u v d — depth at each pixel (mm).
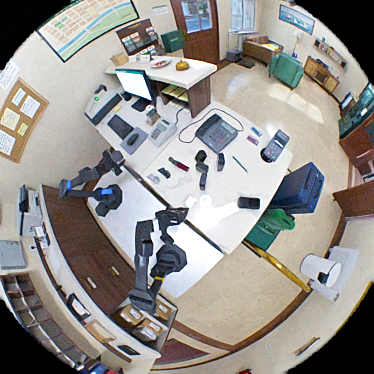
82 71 655
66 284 559
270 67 1421
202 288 1188
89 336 313
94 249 1094
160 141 769
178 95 697
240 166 686
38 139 696
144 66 633
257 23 1032
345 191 738
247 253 1203
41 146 775
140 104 931
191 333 986
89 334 337
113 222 858
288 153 642
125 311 695
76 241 953
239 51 1681
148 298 303
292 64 969
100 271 903
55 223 846
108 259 1142
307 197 586
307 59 1009
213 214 636
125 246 801
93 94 928
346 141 885
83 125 1146
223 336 880
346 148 959
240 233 608
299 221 1136
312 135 1303
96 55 618
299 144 1332
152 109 805
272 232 882
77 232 1064
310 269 756
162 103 899
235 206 624
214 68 521
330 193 1061
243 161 688
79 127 1115
